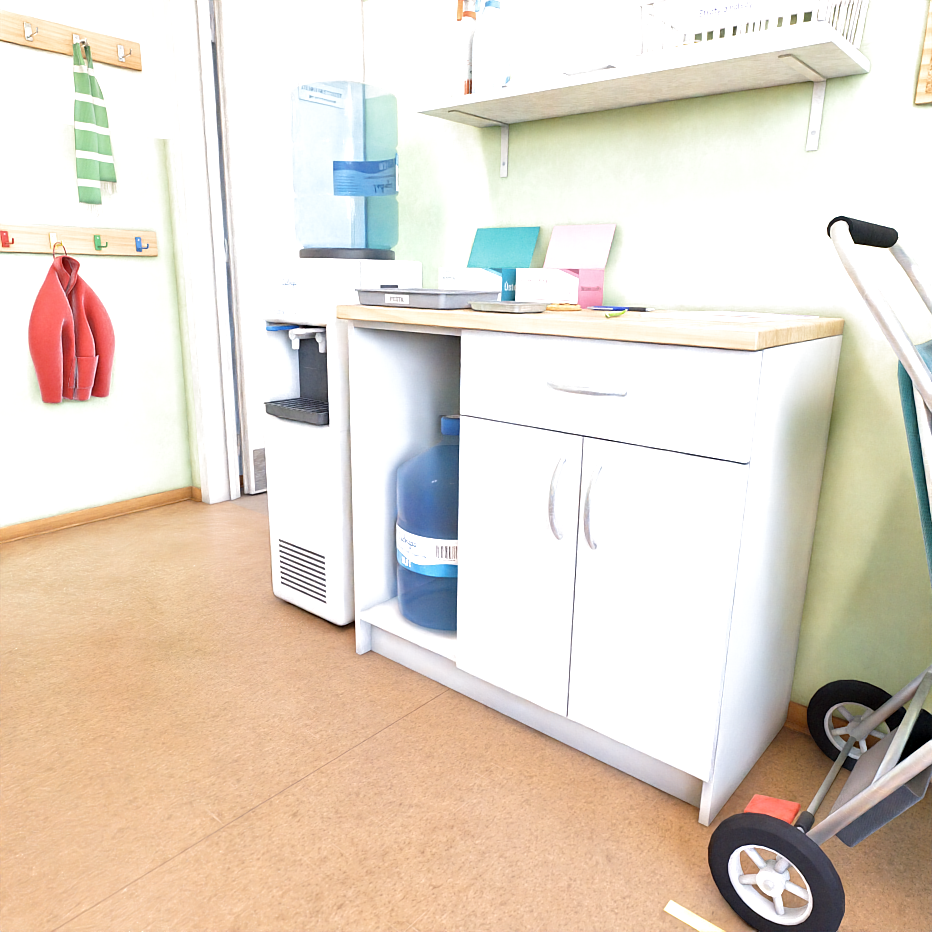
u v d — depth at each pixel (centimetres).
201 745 149.9
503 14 174.7
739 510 113.5
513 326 132.7
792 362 119.6
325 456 186.9
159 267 284.8
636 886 117.0
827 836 103.6
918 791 107.8
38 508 266.8
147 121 271.8
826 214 138.4
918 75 125.5
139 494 295.0
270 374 198.7
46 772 141.2
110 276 271.5
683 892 116.0
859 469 142.8
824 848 125.4
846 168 134.9
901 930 109.8
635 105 157.7
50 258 255.2
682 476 118.5
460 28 166.5
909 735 115.1
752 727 140.5
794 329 117.4
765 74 132.1
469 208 191.7
